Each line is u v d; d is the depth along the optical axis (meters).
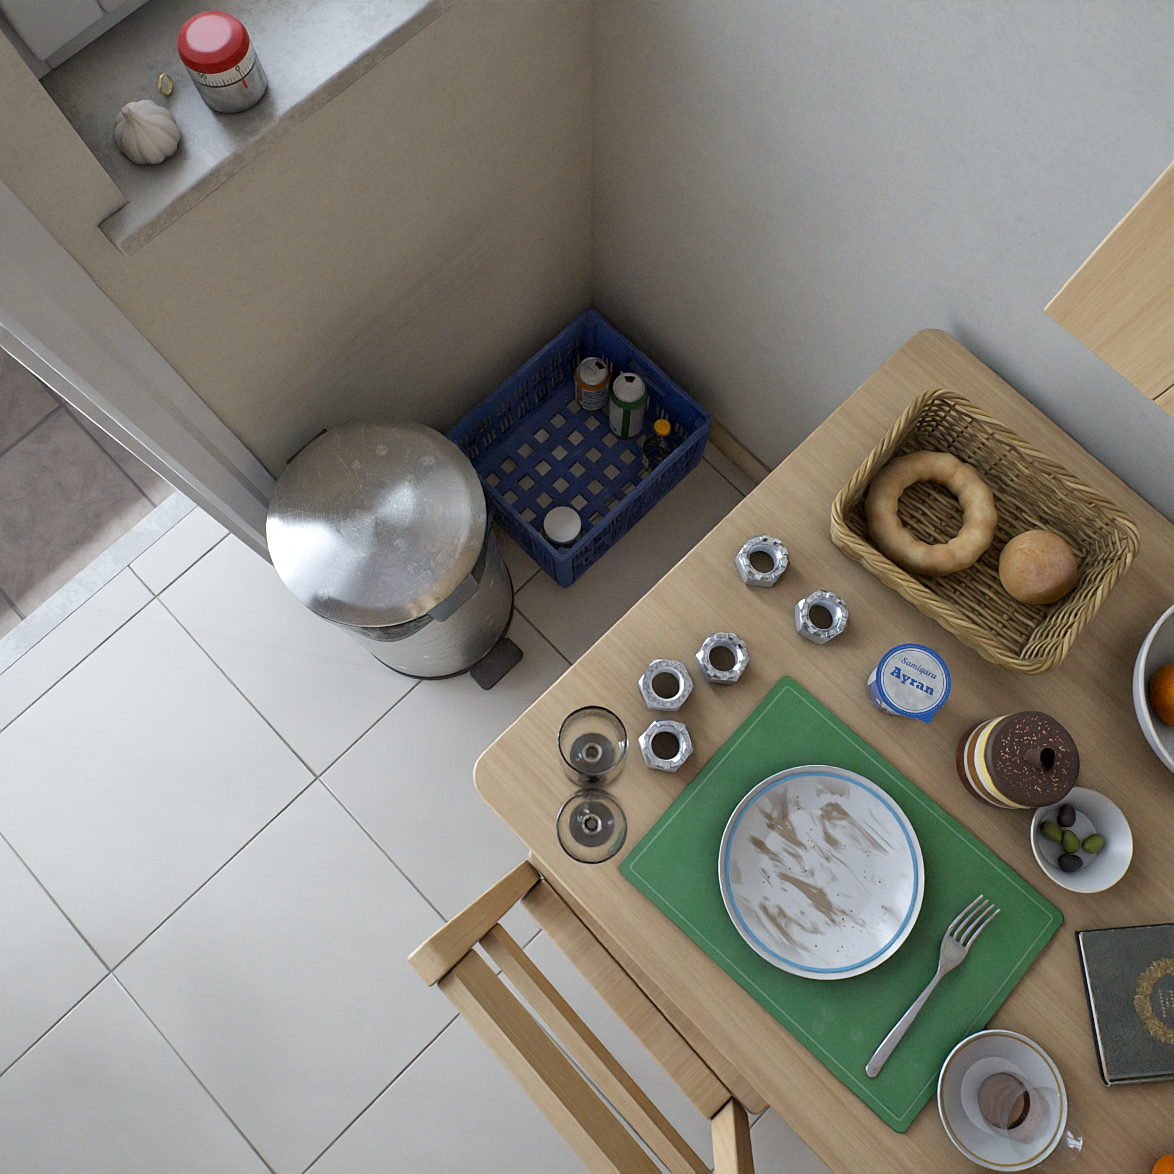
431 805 1.639
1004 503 0.981
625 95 1.208
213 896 1.600
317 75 0.872
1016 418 1.009
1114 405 0.954
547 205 1.395
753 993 0.863
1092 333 0.466
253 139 0.857
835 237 1.097
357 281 1.184
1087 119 0.751
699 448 1.689
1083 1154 0.837
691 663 0.943
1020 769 0.845
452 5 0.916
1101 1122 0.843
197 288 0.985
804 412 1.458
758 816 0.891
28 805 1.636
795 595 0.961
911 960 0.870
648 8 1.053
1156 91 0.693
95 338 0.913
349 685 1.689
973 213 0.912
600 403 1.765
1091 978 0.859
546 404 1.809
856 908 0.877
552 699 0.934
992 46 0.768
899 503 0.980
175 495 1.773
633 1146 0.793
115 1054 1.539
